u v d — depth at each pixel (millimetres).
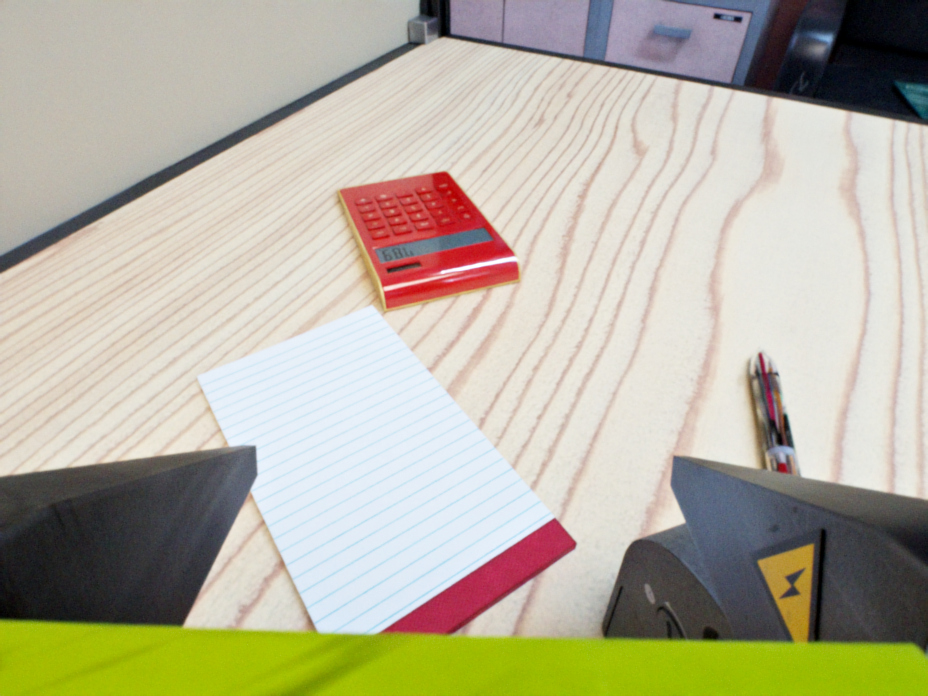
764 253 421
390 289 366
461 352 348
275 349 340
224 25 515
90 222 450
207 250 422
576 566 253
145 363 340
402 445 292
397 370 329
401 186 469
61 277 399
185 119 512
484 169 510
